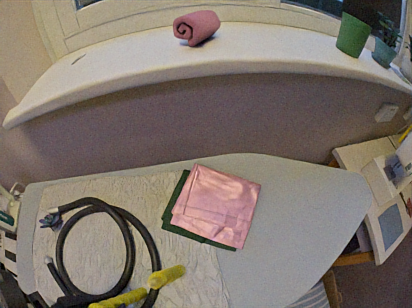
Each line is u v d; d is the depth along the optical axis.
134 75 0.219
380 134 0.614
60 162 0.410
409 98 0.373
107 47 0.306
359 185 0.342
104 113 0.313
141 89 0.288
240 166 0.396
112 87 0.226
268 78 0.308
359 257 0.422
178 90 0.306
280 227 0.309
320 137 0.529
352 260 0.458
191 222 0.311
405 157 0.284
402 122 0.554
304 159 0.658
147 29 0.362
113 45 0.308
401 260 0.633
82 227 0.314
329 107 0.400
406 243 0.714
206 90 0.316
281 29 0.348
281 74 0.301
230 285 0.253
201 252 0.290
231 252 0.289
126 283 0.245
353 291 0.696
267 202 0.342
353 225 0.287
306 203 0.333
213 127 0.409
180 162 0.409
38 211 0.327
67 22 0.271
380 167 0.412
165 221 0.324
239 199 0.334
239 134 0.448
